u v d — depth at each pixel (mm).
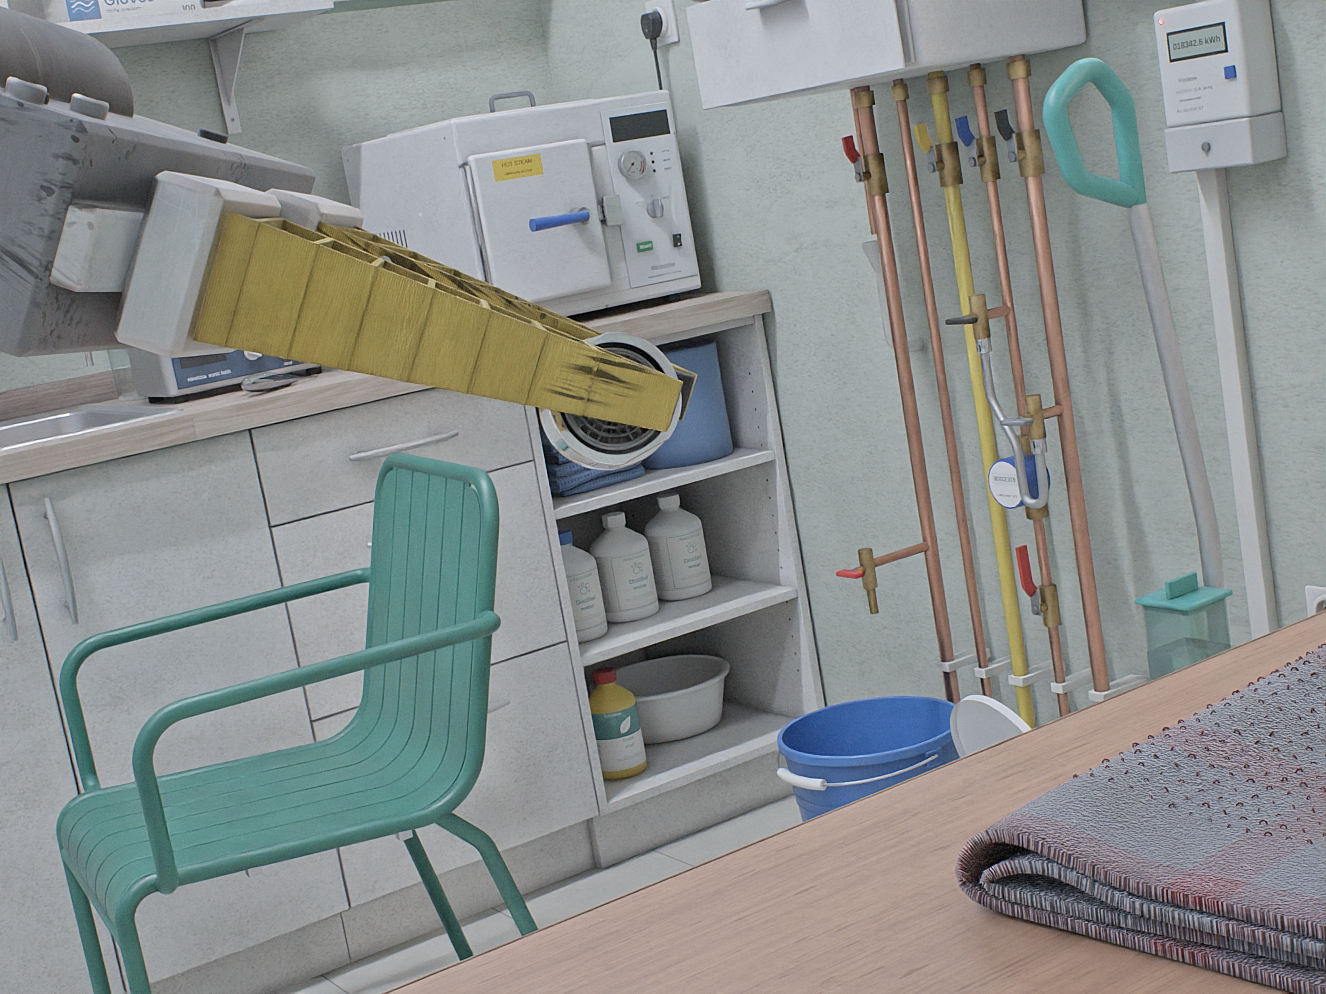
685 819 3212
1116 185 2132
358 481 2822
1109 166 2492
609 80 3441
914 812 649
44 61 331
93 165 288
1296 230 2270
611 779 3205
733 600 3268
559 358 315
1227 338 2370
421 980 578
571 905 2990
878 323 2966
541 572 3000
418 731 2414
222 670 2723
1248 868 512
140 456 2641
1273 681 633
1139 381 2538
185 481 2678
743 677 3494
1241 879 505
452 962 2845
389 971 2851
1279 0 2213
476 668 2241
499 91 3547
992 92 2639
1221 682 732
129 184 303
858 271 2977
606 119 3120
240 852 2138
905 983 521
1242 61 2203
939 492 2939
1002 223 2572
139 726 2661
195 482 2686
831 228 3008
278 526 2758
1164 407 2511
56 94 335
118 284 299
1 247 284
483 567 2234
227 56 3207
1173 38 2276
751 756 3244
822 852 627
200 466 2689
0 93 288
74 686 2476
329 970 2890
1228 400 2392
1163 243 2446
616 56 3404
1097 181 2114
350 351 309
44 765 2592
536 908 3002
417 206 3136
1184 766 580
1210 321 2412
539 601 3001
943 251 2801
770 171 3105
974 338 2573
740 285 3251
